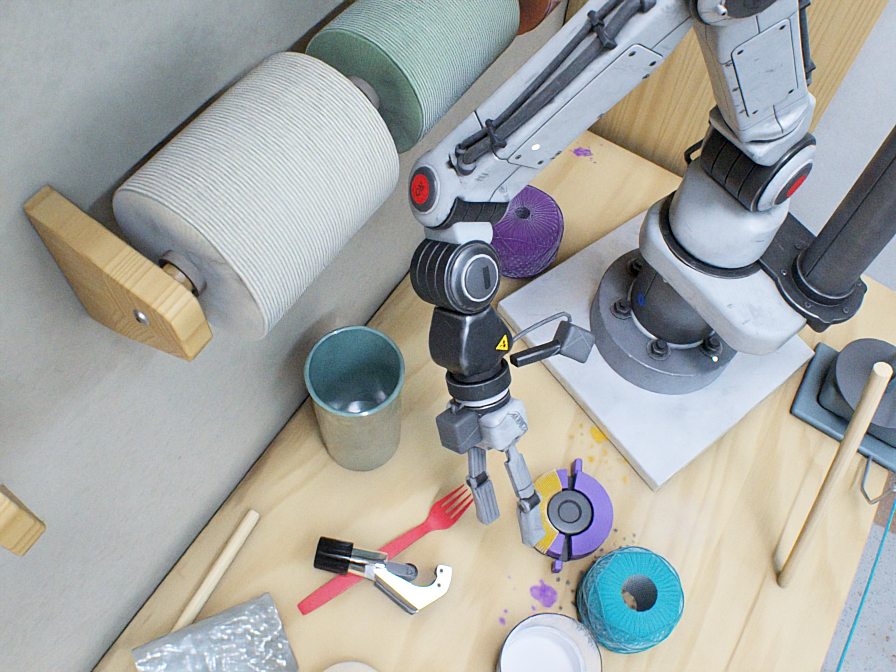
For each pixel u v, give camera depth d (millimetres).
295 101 369
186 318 347
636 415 814
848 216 593
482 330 509
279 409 778
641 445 796
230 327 404
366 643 699
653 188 1004
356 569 706
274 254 354
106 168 391
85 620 615
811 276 658
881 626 1452
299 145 362
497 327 517
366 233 751
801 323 669
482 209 485
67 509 514
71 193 377
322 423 709
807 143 584
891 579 1503
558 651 701
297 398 808
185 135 362
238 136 354
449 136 468
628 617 655
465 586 732
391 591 699
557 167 1013
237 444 727
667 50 401
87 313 436
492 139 433
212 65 425
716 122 556
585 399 820
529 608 724
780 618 727
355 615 712
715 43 412
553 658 697
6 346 387
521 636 696
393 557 743
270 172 353
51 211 350
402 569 715
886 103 1161
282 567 731
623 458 808
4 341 384
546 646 703
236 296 363
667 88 943
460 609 720
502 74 862
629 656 704
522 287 890
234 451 729
